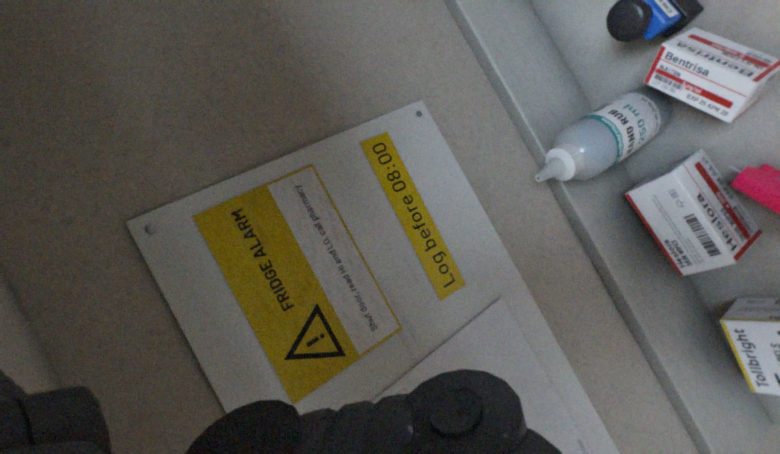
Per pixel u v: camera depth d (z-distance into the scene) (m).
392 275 0.378
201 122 0.352
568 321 0.444
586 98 0.513
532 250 0.449
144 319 0.303
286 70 0.393
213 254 0.327
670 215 0.428
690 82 0.369
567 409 0.413
